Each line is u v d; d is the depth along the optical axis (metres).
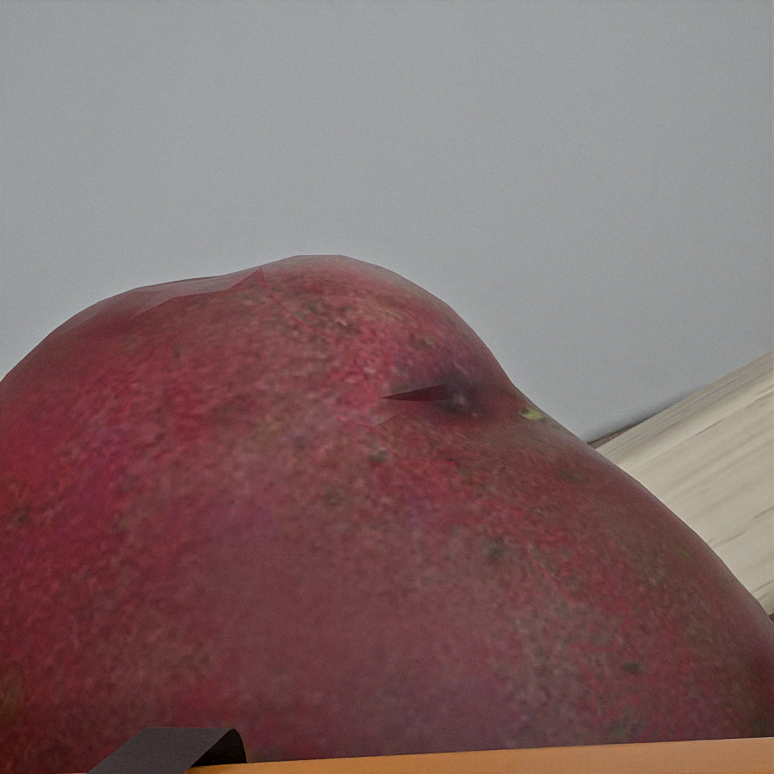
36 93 0.597
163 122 0.603
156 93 0.603
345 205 0.612
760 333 0.633
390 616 0.115
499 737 0.113
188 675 0.115
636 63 0.630
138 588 0.119
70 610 0.120
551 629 0.117
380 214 0.614
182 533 0.119
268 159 0.608
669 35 0.632
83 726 0.117
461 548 0.119
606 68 0.628
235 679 0.115
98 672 0.118
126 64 0.602
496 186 0.620
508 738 0.113
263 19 0.610
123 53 0.602
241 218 0.606
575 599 0.119
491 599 0.117
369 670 0.114
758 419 0.333
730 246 0.633
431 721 0.113
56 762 0.118
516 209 0.621
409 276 0.614
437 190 0.617
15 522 0.126
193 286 0.135
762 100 0.637
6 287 0.593
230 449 0.122
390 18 0.617
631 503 0.129
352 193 0.612
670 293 0.629
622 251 0.627
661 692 0.117
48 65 0.598
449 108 0.619
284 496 0.119
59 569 0.122
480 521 0.120
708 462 0.331
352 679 0.114
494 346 0.618
